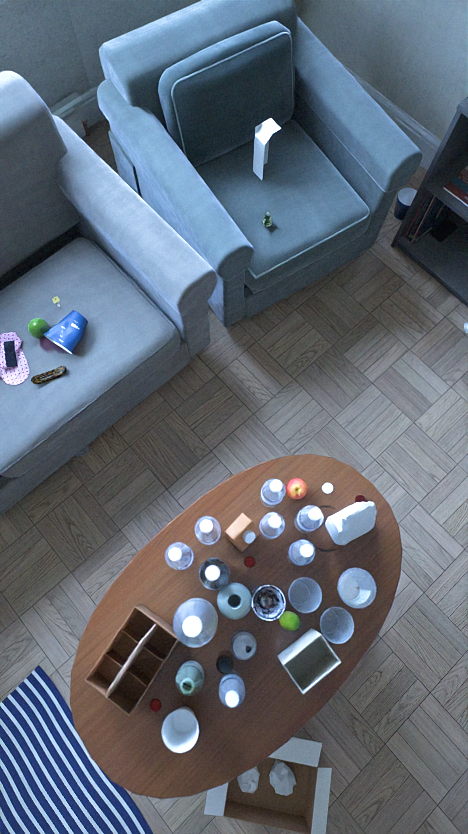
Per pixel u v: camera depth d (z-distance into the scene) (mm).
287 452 2060
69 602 1883
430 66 2159
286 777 1664
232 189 1934
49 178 1740
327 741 1750
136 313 1775
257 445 2069
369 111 1788
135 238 1630
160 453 2057
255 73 1768
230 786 1706
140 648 1313
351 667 1404
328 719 1771
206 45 1778
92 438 1938
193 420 2100
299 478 1564
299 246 1869
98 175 1702
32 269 1838
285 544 1504
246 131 1908
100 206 1672
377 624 1438
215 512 1531
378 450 2064
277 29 1759
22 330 1752
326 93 1856
